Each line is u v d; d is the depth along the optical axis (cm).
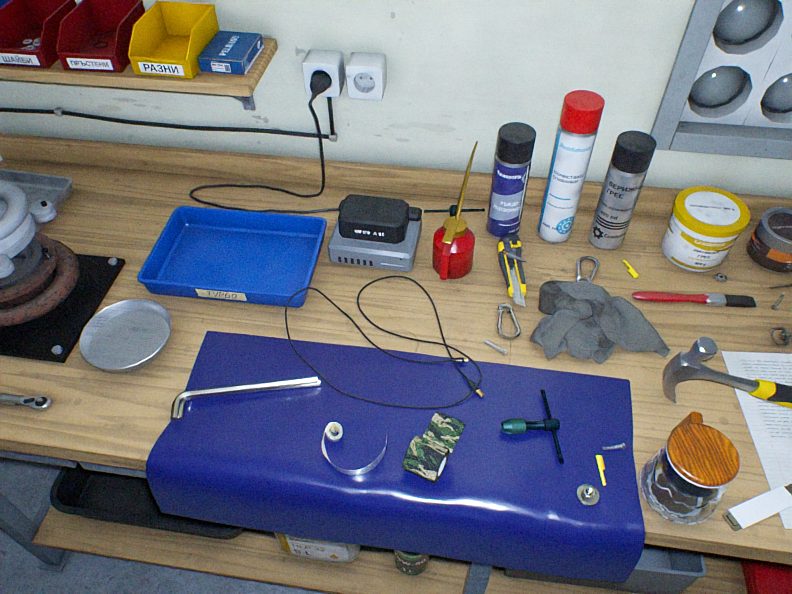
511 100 117.1
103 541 154.5
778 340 106.0
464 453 93.0
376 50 114.0
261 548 152.7
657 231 124.3
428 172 128.4
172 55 110.7
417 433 95.4
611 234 118.1
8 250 98.8
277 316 111.4
